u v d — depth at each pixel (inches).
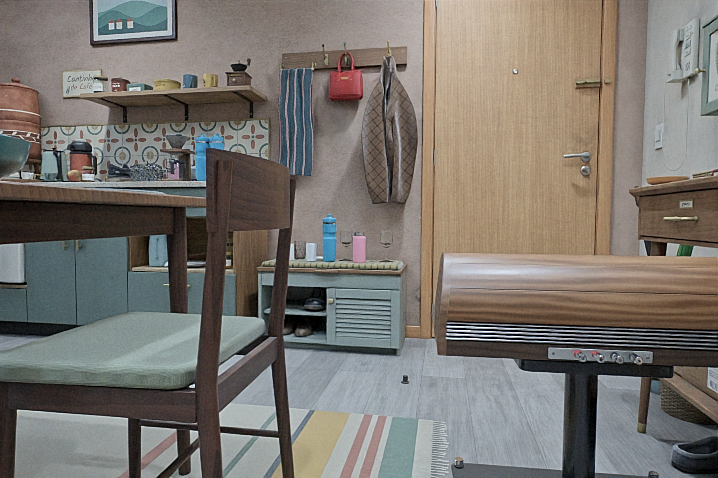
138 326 38.43
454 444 56.05
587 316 35.18
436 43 101.77
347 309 92.68
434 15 100.95
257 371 36.11
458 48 100.98
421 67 102.52
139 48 114.68
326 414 63.97
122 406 28.76
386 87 99.58
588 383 37.77
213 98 107.19
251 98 106.98
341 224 107.48
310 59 106.18
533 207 99.70
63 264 100.41
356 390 73.30
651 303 34.80
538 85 98.37
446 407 66.96
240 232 95.47
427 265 103.74
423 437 57.46
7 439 30.08
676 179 54.98
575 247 98.54
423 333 104.61
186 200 44.71
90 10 115.77
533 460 52.47
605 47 95.06
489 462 51.98
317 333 99.92
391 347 91.10
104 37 115.72
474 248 102.35
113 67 116.22
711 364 34.14
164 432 58.37
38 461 51.32
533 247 100.09
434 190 103.34
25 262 103.77
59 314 101.18
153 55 114.09
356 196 106.53
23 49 120.69
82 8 117.02
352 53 104.36
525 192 99.86
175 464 36.51
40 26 119.46
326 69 106.41
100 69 116.34
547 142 98.57
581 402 37.94
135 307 97.71
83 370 28.45
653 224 55.01
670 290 35.04
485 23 99.72
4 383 29.79
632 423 62.09
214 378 28.09
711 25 66.32
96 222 36.33
